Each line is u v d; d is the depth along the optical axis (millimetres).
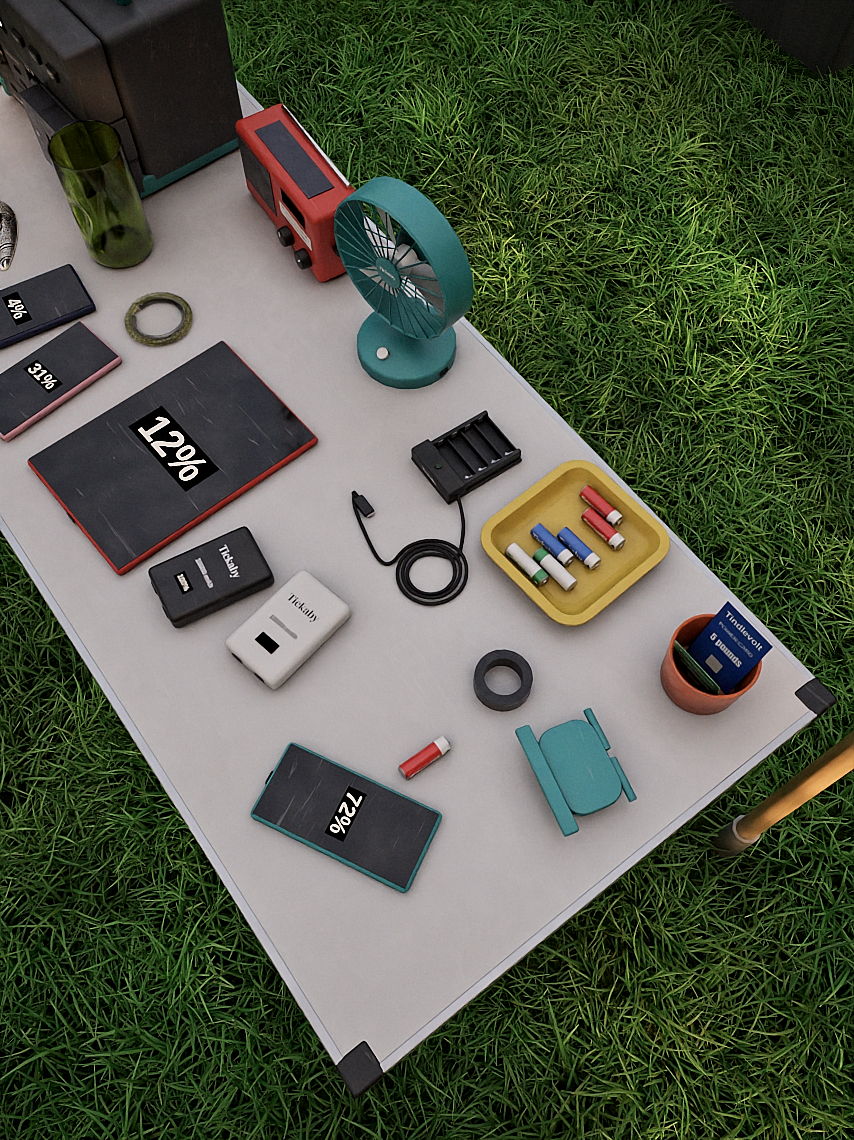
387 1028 790
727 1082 1384
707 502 1804
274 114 1118
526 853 851
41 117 1084
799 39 2343
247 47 2350
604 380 1929
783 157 2205
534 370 1918
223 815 864
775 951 1461
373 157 2198
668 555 984
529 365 1940
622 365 1959
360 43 2301
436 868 845
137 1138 1348
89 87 1044
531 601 959
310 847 852
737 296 2009
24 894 1489
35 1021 1399
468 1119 1344
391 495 1012
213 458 1016
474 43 2362
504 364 1089
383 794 862
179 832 1509
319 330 1108
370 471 1025
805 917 1488
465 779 880
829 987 1441
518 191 2148
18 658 1660
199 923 1475
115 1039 1395
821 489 1824
